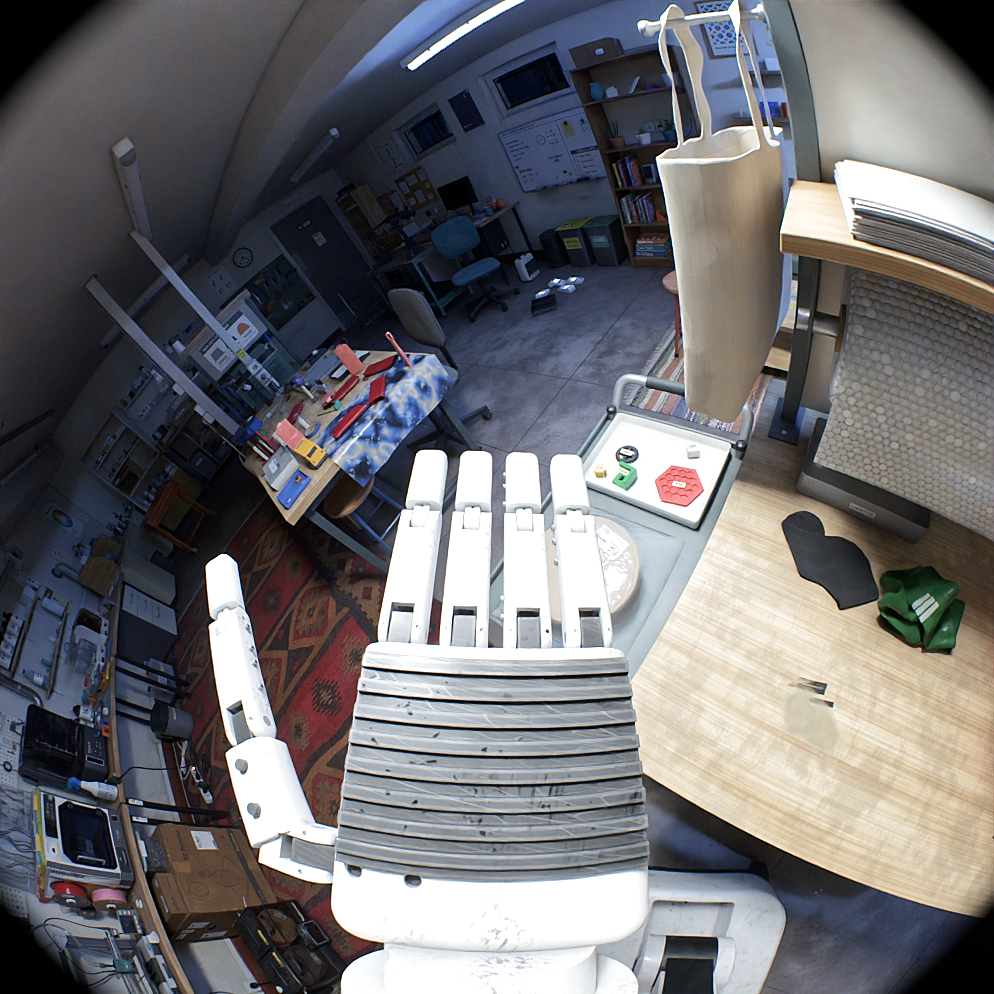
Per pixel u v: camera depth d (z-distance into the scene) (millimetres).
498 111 2266
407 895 51
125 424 3007
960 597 236
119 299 1795
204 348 1886
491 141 2570
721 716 346
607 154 2020
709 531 607
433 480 148
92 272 1032
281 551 2466
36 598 1418
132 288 1888
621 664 91
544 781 70
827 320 262
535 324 2773
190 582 2975
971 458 170
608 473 767
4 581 1151
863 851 156
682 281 317
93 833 602
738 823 261
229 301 3692
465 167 3000
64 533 2355
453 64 1698
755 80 978
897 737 213
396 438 1474
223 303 3644
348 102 1598
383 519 2177
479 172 2988
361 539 2153
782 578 398
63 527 2387
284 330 4440
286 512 1279
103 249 958
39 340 926
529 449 2005
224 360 2023
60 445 2528
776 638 364
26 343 795
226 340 1839
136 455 3424
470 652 97
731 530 467
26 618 1176
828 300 321
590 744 76
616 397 824
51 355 1213
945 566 268
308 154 2366
